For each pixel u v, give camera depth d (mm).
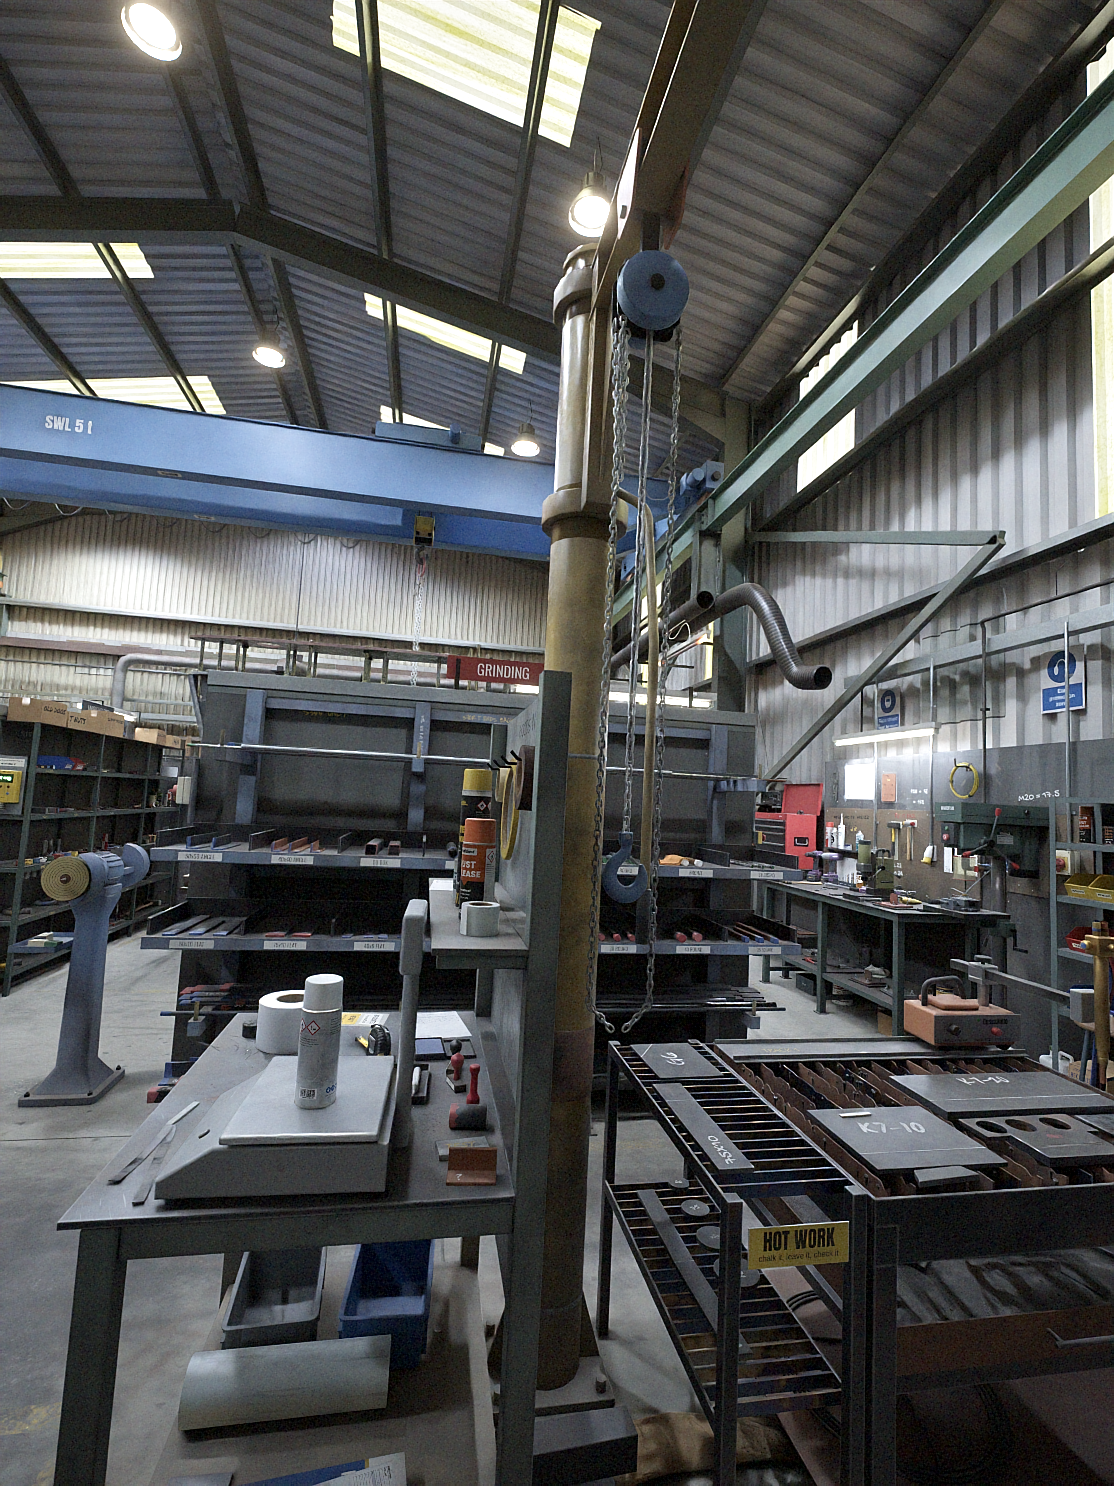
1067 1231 1358
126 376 10203
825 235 6247
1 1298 1969
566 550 1933
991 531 4515
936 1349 1329
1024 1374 1371
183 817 7846
